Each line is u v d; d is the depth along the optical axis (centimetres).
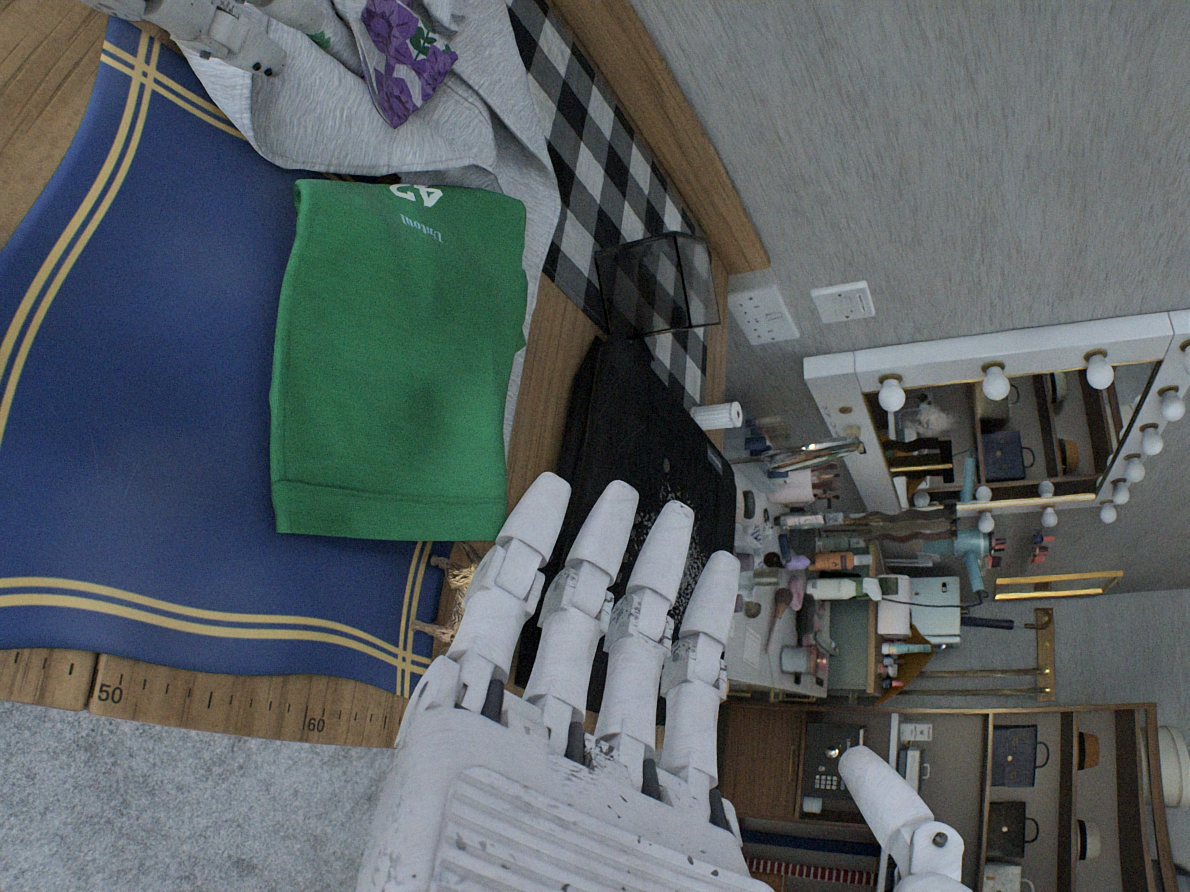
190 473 23.7
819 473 161.4
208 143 24.8
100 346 20.7
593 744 13.0
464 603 14.9
